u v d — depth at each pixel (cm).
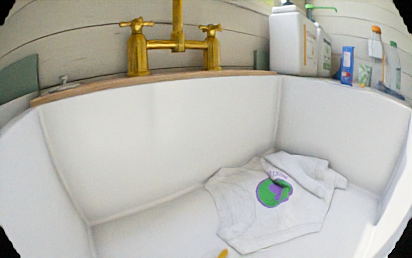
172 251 21.1
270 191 33.0
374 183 24.1
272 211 26.7
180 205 30.9
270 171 37.9
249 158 45.1
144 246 21.4
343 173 32.2
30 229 5.9
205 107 32.1
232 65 51.0
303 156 39.0
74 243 13.6
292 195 29.4
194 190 35.2
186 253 20.8
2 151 5.5
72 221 16.9
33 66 19.9
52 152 18.0
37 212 8.7
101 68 30.8
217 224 26.4
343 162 32.1
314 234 21.0
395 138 18.9
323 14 63.0
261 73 43.3
